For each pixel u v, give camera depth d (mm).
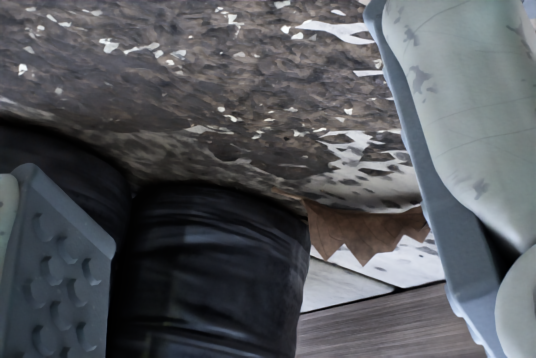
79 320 102
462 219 73
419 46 85
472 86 80
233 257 405
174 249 406
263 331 402
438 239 73
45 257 101
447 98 80
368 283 513
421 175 78
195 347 389
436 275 485
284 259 418
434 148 78
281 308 412
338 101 334
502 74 80
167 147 396
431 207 75
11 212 101
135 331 396
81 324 102
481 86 80
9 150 381
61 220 106
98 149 410
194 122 370
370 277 512
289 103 338
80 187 389
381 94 325
